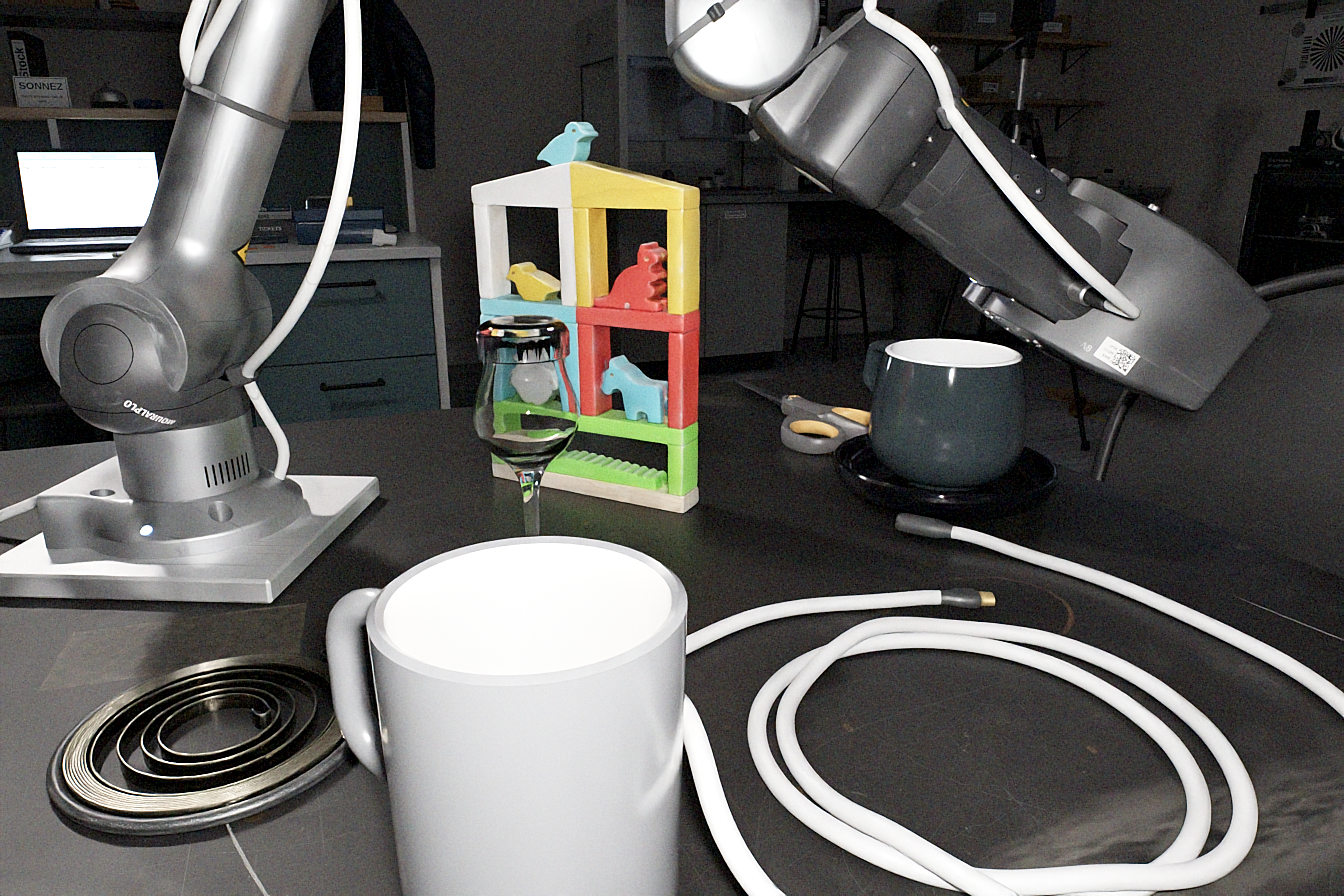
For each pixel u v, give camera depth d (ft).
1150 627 1.345
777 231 13.203
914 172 1.472
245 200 1.454
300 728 1.111
